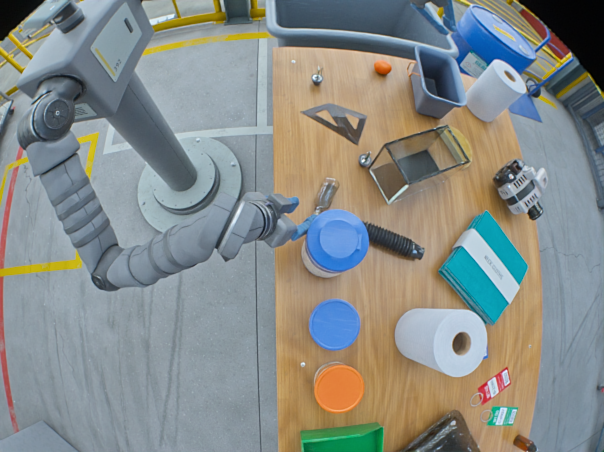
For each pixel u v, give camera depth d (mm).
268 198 566
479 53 1181
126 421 1662
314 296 808
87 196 557
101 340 1664
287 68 812
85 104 542
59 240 1667
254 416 1664
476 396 808
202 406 1664
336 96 812
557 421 1667
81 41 371
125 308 1666
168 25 1618
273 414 1665
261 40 1677
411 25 1209
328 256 611
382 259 809
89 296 1666
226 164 1623
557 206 1677
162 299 1667
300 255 809
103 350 1664
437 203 810
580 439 1667
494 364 808
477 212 811
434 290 809
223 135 1672
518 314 809
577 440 1667
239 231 464
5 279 1665
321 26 1393
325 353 807
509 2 2706
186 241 502
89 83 476
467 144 785
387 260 809
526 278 810
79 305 1665
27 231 1667
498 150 812
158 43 1677
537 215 701
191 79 1675
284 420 806
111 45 476
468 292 753
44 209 1668
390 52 1081
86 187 555
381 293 809
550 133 1681
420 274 809
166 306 1666
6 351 1662
